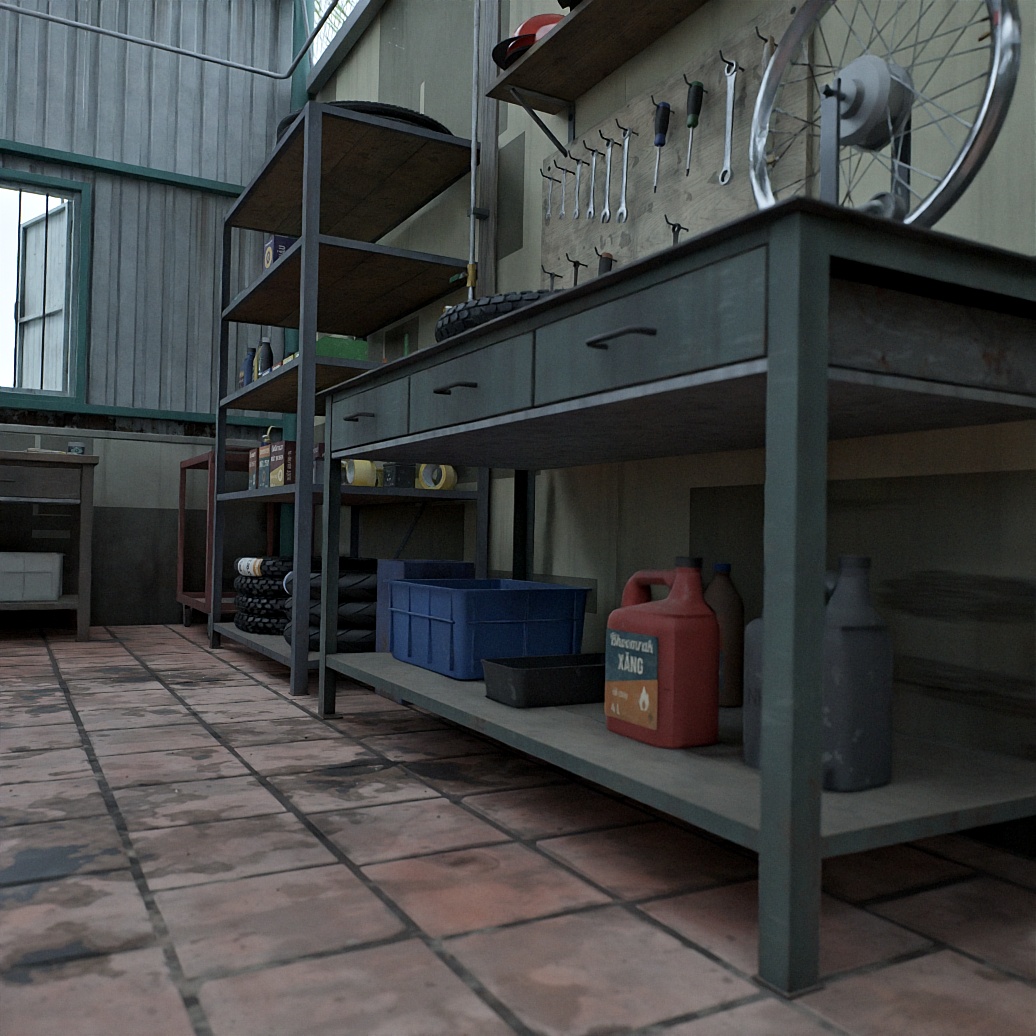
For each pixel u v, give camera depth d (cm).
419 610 222.2
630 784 124.3
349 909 119.3
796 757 99.3
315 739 217.2
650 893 126.7
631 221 238.6
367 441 216.5
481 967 104.1
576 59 243.4
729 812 110.1
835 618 121.7
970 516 155.0
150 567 465.2
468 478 321.8
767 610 102.6
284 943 109.1
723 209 208.0
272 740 214.6
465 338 169.7
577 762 135.7
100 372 461.8
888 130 136.7
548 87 258.9
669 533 224.5
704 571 213.0
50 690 273.8
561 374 142.0
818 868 100.7
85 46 459.6
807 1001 97.9
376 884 128.5
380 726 232.9
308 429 275.4
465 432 173.4
